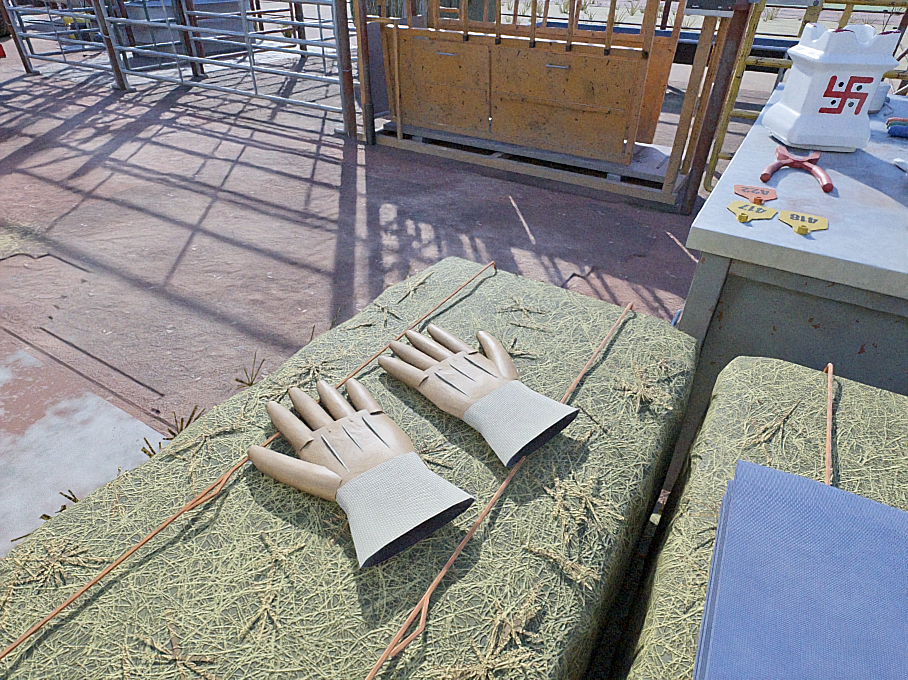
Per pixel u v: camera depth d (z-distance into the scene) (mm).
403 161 3952
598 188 3530
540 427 532
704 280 966
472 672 370
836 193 1050
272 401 576
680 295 2471
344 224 3015
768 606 345
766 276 914
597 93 3392
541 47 3418
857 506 408
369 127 4146
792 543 380
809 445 556
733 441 565
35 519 1449
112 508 483
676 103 5605
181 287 2432
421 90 4027
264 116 4883
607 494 509
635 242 2895
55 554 441
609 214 3197
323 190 3430
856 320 918
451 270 851
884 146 1319
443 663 377
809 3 2479
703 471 538
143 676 368
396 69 3878
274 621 401
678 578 445
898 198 1034
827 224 922
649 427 581
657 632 414
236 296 2375
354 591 418
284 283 2477
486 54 3613
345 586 422
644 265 2703
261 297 2371
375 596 415
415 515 447
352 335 704
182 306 2303
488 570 437
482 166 3864
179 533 463
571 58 3351
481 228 3005
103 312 2259
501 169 3821
